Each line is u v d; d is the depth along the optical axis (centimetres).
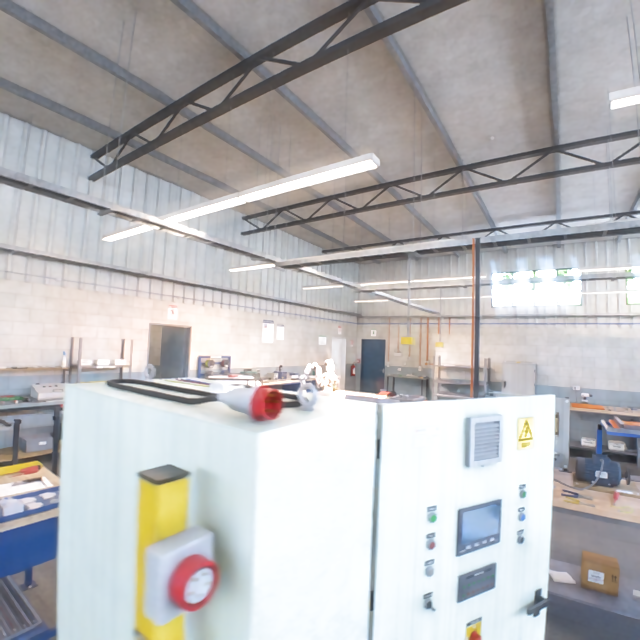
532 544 123.1
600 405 635.1
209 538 56.7
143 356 665.6
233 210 850.3
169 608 50.3
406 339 386.0
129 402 81.8
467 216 833.4
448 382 767.9
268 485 60.4
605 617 230.7
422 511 101.5
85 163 577.5
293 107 469.7
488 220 824.5
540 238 326.9
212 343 799.8
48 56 380.2
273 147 571.7
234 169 650.8
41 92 441.1
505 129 492.6
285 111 478.8
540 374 709.2
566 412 278.6
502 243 348.2
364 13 324.6
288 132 528.3
